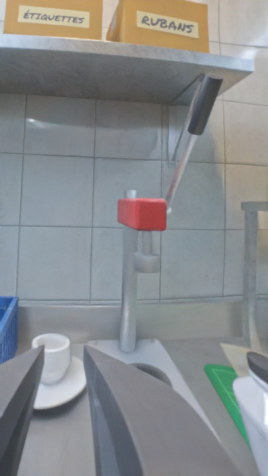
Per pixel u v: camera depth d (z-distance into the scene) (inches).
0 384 3.03
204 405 19.09
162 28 22.43
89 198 29.19
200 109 16.61
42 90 28.08
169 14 22.71
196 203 30.37
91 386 3.95
